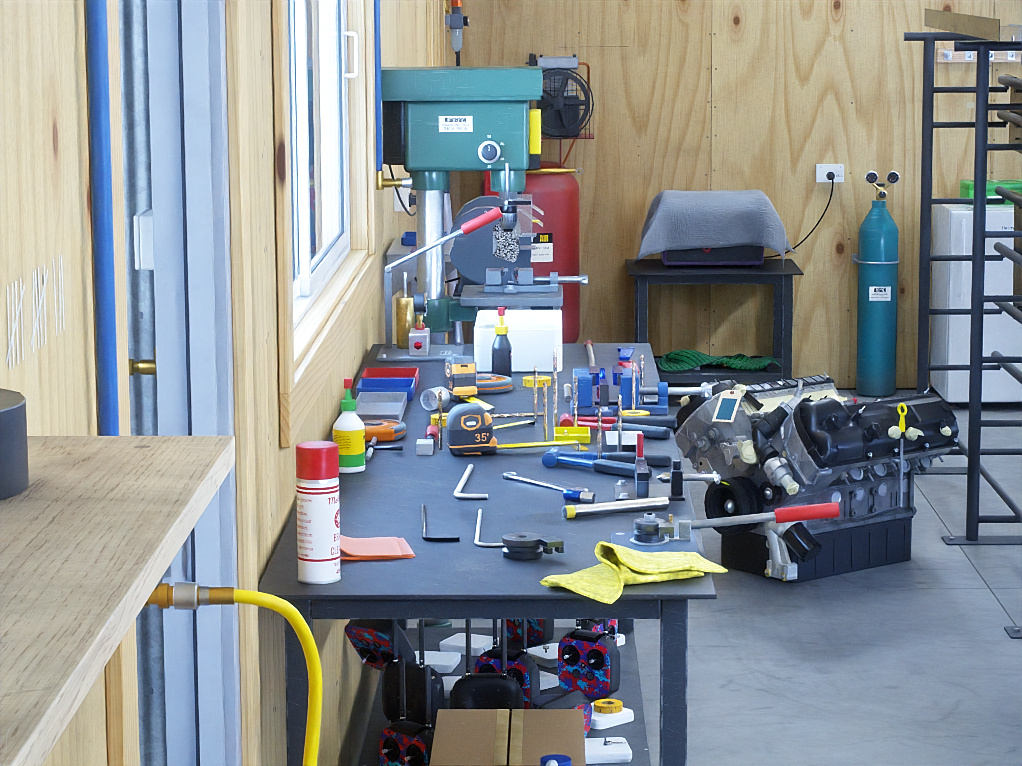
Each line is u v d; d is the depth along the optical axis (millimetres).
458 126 6608
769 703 6571
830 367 11407
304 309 5199
